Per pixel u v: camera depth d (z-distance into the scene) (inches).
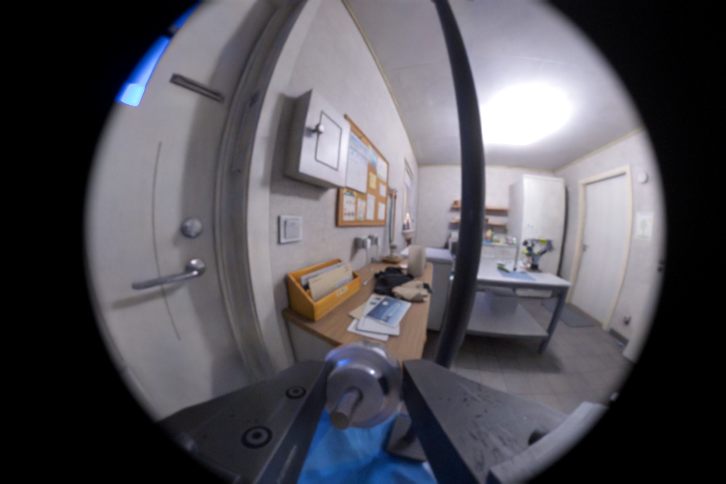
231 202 12.10
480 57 24.10
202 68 6.09
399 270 31.48
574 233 57.19
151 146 5.01
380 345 3.23
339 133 18.57
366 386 2.23
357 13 17.14
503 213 95.18
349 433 5.20
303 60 12.87
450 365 3.80
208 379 8.61
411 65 32.32
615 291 25.15
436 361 4.05
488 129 56.67
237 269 12.88
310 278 17.02
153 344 4.91
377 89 34.50
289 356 16.07
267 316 13.35
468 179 3.42
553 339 34.75
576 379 16.07
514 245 78.86
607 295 29.96
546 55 14.42
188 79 5.45
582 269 49.79
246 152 10.91
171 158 6.84
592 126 25.14
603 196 36.14
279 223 15.07
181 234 8.60
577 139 36.53
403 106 52.57
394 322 14.97
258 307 12.46
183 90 5.63
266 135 11.67
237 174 11.86
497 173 94.61
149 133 4.52
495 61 23.58
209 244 11.15
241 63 9.19
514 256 78.51
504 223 91.23
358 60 23.77
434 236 119.09
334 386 2.27
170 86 4.45
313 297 15.55
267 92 10.31
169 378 5.05
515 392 21.88
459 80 3.12
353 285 21.55
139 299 4.77
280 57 9.86
